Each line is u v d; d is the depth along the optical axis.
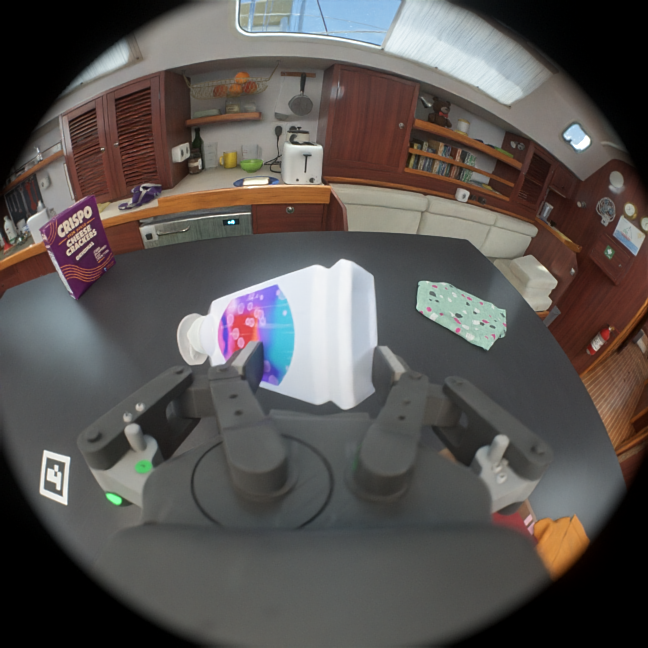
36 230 0.630
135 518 0.182
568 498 0.210
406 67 0.690
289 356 0.130
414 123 0.990
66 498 0.153
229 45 0.514
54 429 0.215
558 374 0.408
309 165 0.875
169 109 0.676
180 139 0.893
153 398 0.068
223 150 1.167
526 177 1.253
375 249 0.647
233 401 0.066
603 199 0.990
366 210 1.282
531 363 0.425
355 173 1.190
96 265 0.447
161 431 0.067
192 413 0.089
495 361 0.421
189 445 0.272
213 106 0.943
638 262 0.777
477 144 1.077
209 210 0.898
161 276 0.495
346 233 0.693
